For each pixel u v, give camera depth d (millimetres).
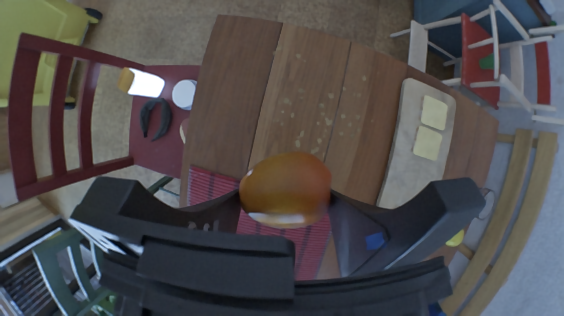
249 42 331
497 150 612
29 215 864
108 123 1081
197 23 997
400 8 978
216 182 367
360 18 1000
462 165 372
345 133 358
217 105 349
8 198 701
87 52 339
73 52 291
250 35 329
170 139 652
